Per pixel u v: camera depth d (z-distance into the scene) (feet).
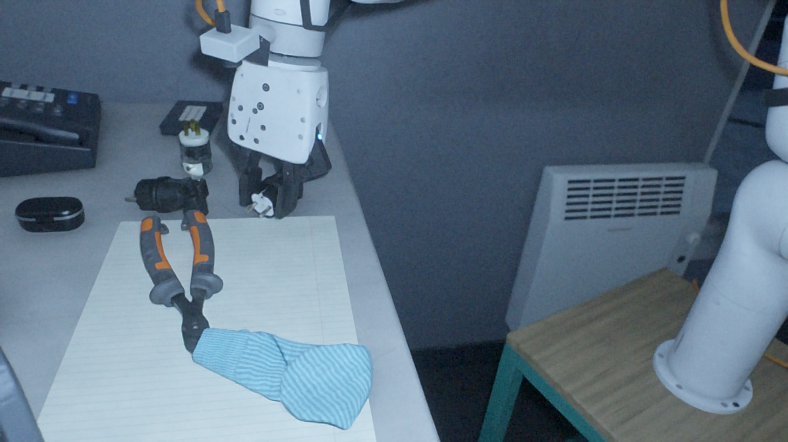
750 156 9.619
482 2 3.098
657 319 2.662
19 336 1.432
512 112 3.533
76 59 2.784
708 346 2.122
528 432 4.222
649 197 3.849
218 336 1.407
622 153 3.917
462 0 3.067
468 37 3.193
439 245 4.001
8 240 1.784
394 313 1.646
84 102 2.568
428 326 4.438
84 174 2.202
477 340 4.667
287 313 1.601
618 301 2.760
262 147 1.859
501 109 3.503
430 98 3.351
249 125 1.839
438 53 3.206
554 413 4.399
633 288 2.866
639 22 3.382
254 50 1.510
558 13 3.234
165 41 2.836
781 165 1.859
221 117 2.824
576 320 2.608
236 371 1.341
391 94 3.281
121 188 2.131
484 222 3.978
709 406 2.168
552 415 4.381
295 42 1.660
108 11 2.698
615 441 2.049
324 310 1.626
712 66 3.682
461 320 4.487
